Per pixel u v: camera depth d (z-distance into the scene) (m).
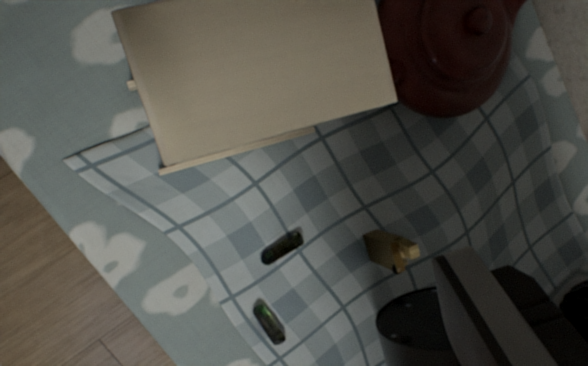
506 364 0.069
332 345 0.416
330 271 0.404
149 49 0.200
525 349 0.070
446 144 0.417
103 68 0.327
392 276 0.423
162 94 0.204
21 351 1.140
